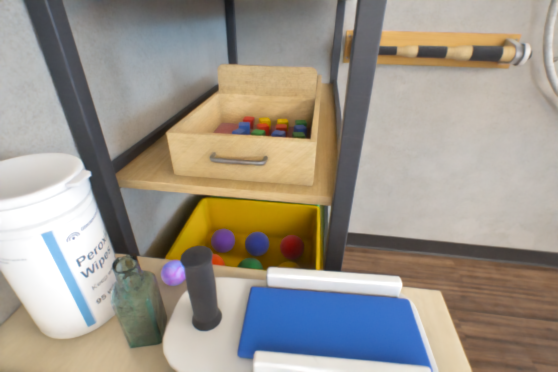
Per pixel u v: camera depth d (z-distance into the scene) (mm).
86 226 330
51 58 412
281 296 378
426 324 391
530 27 1095
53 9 387
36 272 309
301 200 512
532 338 1260
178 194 873
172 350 328
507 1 1066
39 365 341
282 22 1197
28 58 395
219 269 467
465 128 1308
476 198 1470
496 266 1606
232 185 529
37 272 309
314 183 538
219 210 917
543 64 1148
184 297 387
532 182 1390
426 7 1107
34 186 289
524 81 1185
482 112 1265
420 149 1384
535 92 1200
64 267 321
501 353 1204
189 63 873
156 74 704
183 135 512
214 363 317
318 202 509
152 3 664
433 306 414
